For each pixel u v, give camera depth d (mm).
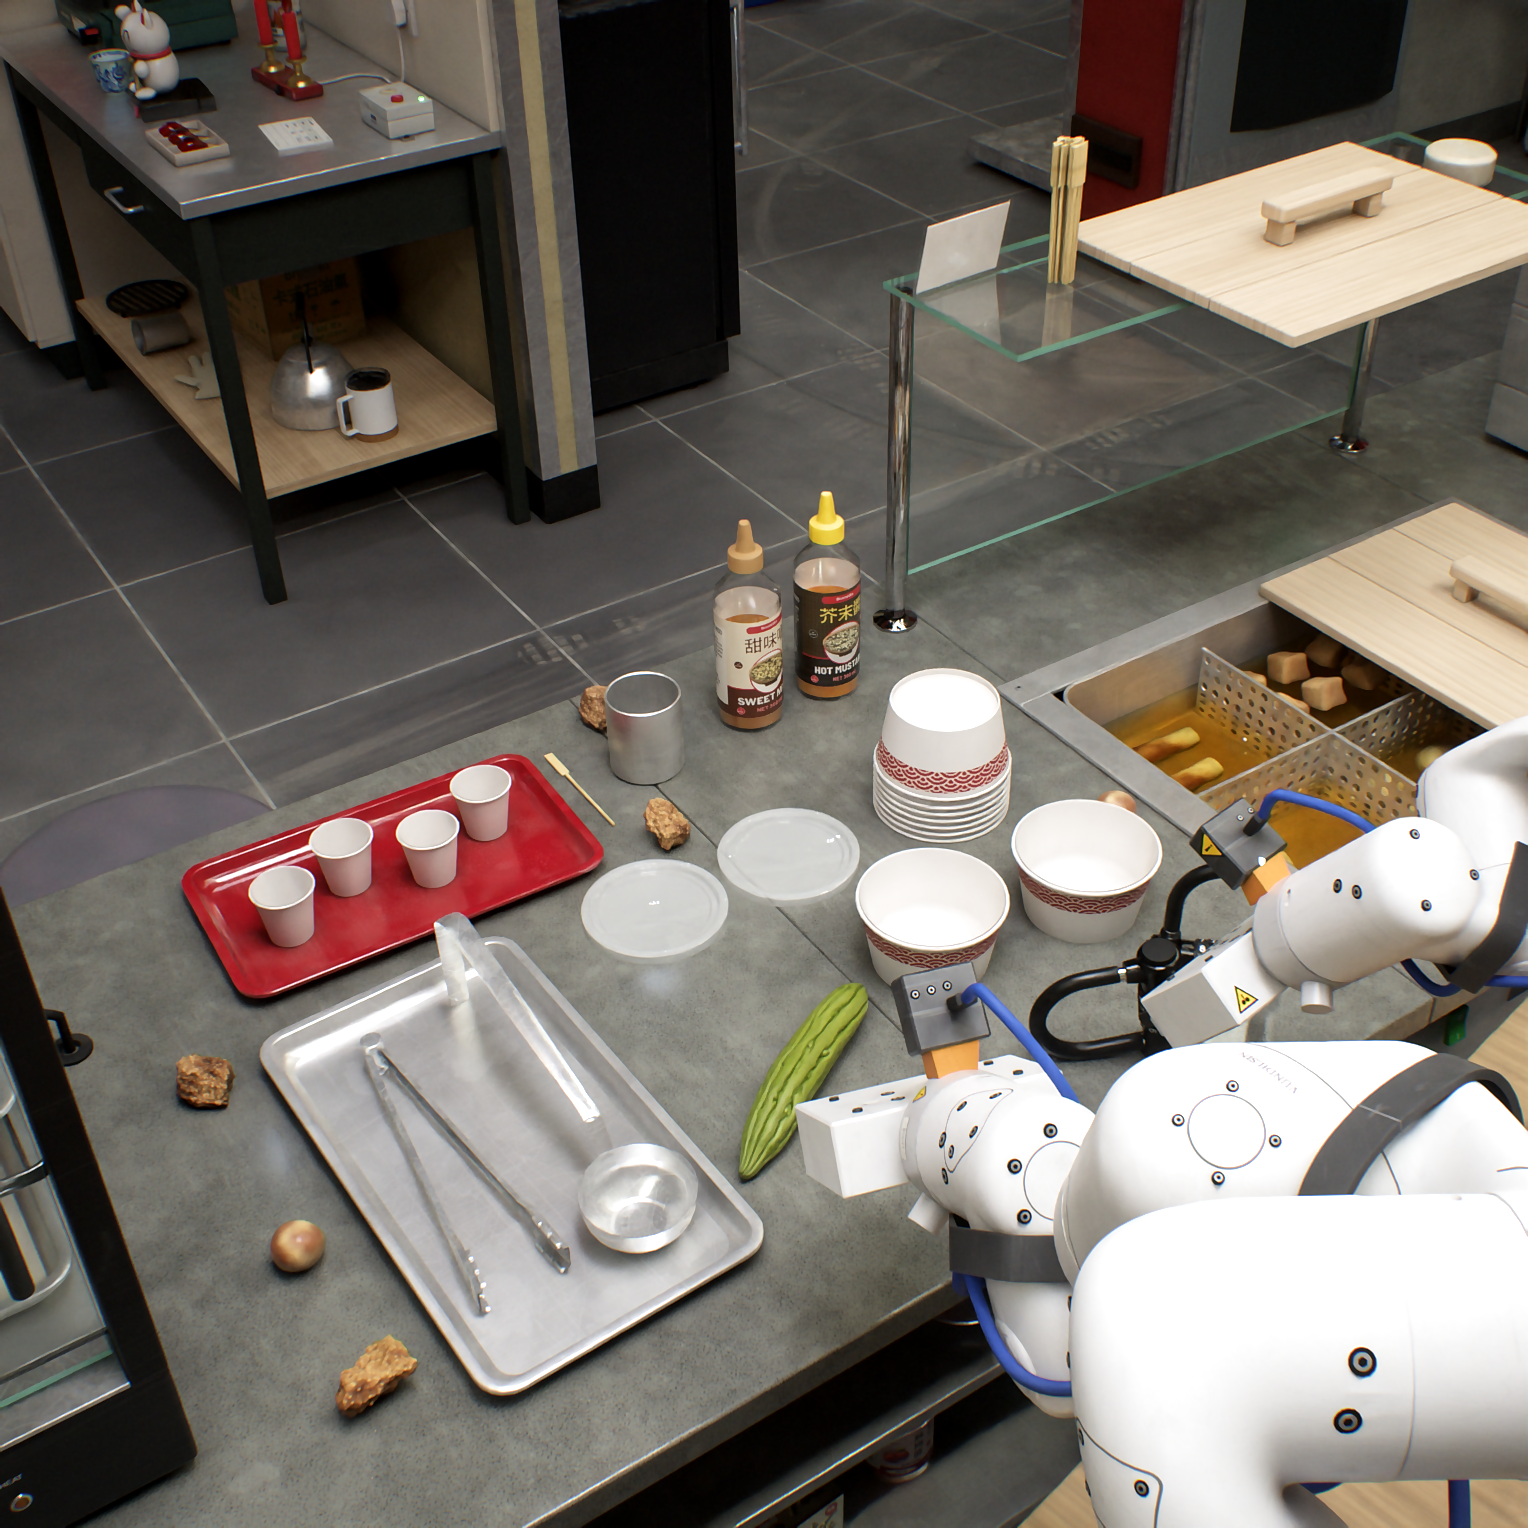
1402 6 4667
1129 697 1786
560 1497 1091
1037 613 1838
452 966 1392
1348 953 1103
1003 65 6223
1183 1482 533
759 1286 1207
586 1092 1259
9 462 4117
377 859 1554
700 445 4109
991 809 1556
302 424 3709
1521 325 2002
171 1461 1089
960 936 1459
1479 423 2137
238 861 1542
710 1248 1228
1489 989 1523
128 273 4399
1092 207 4804
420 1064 1366
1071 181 1559
